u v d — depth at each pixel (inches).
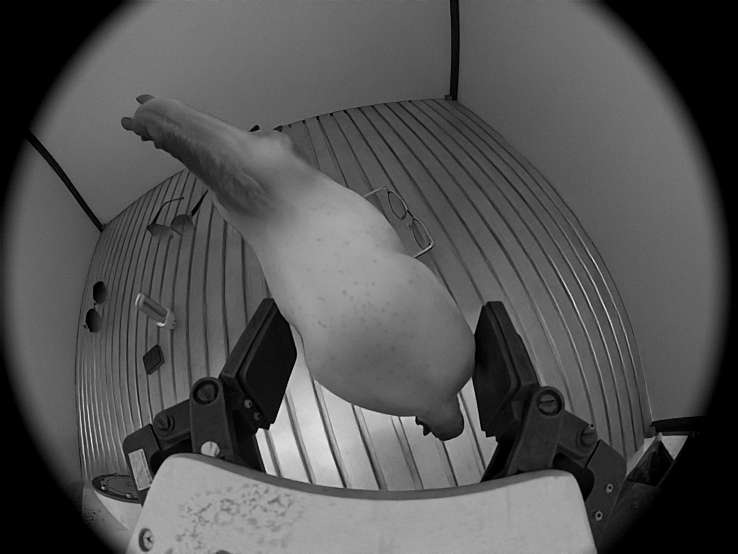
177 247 18.67
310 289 2.94
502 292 14.90
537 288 14.25
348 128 24.30
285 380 3.80
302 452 11.50
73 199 15.43
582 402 10.18
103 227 23.48
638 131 5.87
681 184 4.09
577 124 11.85
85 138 11.55
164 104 2.09
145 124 2.00
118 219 23.88
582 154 13.06
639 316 10.43
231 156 2.65
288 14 13.54
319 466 10.71
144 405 12.07
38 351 7.49
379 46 19.93
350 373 2.78
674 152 3.80
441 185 18.98
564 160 15.60
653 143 5.08
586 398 10.22
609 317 12.35
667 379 6.20
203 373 13.39
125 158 18.78
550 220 16.78
